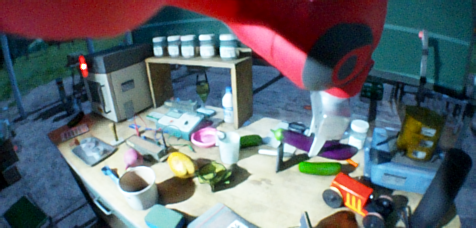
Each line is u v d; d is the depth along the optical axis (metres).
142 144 0.827
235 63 0.855
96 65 0.973
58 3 0.056
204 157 0.798
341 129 0.328
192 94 3.728
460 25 0.469
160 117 1.091
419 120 0.469
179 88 4.072
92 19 0.072
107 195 0.608
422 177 0.448
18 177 1.612
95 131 1.016
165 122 0.972
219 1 0.218
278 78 4.287
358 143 0.720
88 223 1.291
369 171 0.617
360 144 0.719
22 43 21.899
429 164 0.459
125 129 1.026
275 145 0.829
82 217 1.336
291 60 0.205
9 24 0.053
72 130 1.018
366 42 0.186
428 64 0.627
